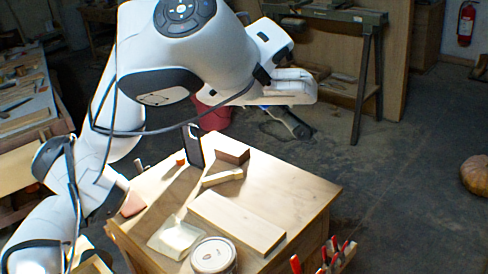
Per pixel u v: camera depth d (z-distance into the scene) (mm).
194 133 3006
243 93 474
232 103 612
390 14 2442
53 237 593
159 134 3056
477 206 1916
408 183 2177
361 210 2032
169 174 1085
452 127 2662
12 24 5661
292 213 888
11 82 2536
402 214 1958
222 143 1133
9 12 5563
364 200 2101
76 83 4489
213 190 999
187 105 3490
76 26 6562
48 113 1859
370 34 2251
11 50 3492
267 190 975
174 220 889
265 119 3083
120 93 585
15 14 5647
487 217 1832
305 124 650
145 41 387
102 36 6699
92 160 667
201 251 738
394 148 2517
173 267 776
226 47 389
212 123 2952
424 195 2064
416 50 3434
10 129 1769
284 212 895
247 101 549
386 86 2742
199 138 1025
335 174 2346
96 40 6478
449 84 3323
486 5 3252
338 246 989
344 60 2914
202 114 496
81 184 665
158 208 955
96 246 1987
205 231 866
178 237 848
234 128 3007
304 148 2646
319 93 3271
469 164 2013
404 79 2631
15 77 2637
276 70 531
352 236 1873
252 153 1136
